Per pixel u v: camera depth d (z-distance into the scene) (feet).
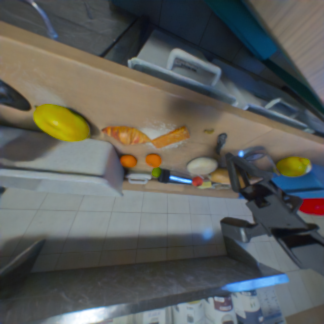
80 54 0.524
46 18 0.621
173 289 1.275
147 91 0.599
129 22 1.334
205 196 2.840
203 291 1.290
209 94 1.633
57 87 0.597
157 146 1.045
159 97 0.628
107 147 1.024
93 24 0.961
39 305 1.007
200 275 1.568
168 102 0.656
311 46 0.558
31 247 1.433
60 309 0.977
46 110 0.586
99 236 1.881
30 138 0.887
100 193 1.709
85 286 1.266
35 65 0.505
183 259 2.046
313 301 2.428
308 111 2.224
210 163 1.263
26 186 1.378
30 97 0.659
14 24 0.615
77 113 0.761
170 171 1.666
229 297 1.473
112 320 1.157
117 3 1.814
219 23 1.968
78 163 0.856
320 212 1.688
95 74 0.531
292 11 0.463
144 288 1.272
